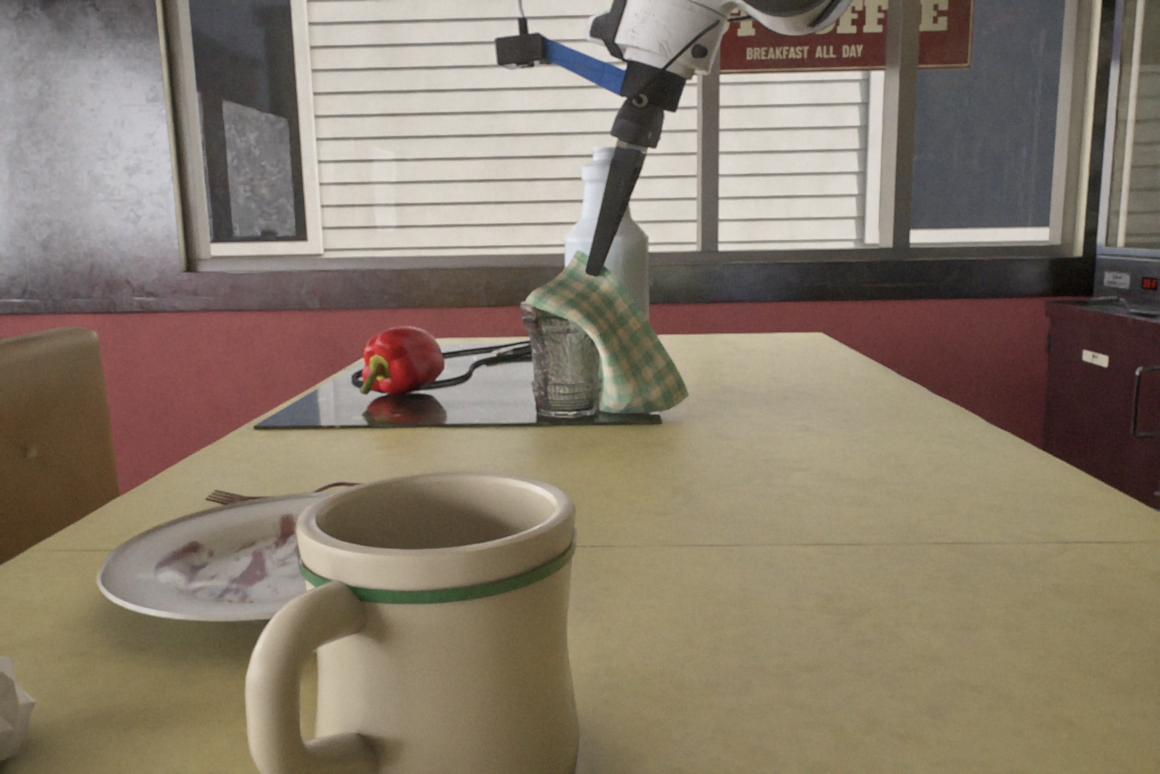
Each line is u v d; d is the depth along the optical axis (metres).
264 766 0.244
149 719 0.354
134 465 2.596
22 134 2.442
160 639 0.422
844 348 1.296
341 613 0.256
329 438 0.812
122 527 0.581
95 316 2.523
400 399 0.967
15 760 0.328
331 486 0.620
